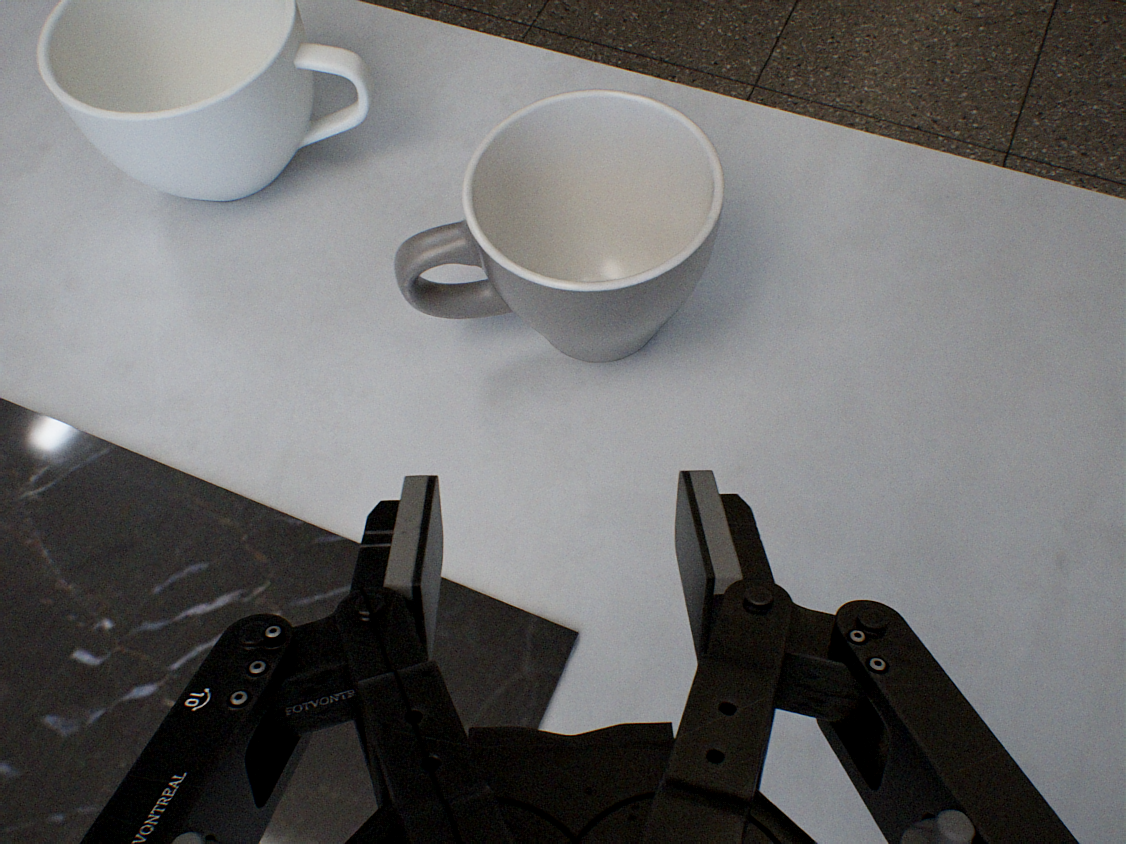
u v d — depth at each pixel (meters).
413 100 0.429
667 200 0.343
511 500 0.335
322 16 0.459
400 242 0.392
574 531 0.328
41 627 0.319
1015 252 0.374
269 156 0.374
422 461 0.344
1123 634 0.303
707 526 0.187
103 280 0.390
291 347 0.370
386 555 0.186
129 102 0.401
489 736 0.146
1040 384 0.346
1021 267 0.370
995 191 0.388
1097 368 0.348
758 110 0.416
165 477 0.343
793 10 1.636
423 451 0.346
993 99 1.516
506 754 0.142
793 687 0.168
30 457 0.350
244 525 0.333
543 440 0.346
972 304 0.363
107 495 0.341
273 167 0.384
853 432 0.341
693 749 0.135
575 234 0.363
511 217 0.343
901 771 0.148
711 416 0.347
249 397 0.360
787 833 0.131
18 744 0.302
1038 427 0.338
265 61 0.346
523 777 0.138
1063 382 0.346
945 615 0.308
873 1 1.635
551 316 0.303
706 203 0.319
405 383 0.360
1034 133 1.479
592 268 0.368
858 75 1.556
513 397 0.355
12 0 0.476
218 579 0.324
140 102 0.406
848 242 0.380
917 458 0.335
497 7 1.677
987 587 0.312
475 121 0.421
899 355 0.355
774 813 0.134
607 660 0.307
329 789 0.291
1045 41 1.570
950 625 0.307
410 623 0.163
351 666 0.155
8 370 0.372
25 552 0.332
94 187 0.414
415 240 0.316
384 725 0.138
